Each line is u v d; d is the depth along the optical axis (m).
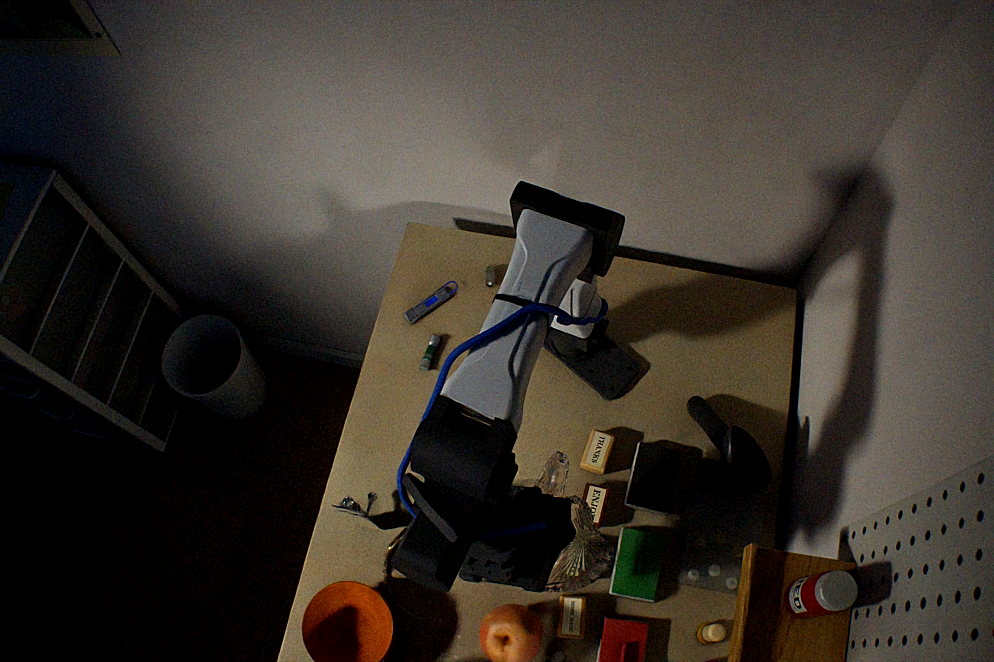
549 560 0.711
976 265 0.557
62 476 2.001
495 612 0.895
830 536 0.795
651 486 0.979
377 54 0.920
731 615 0.927
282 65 0.976
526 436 1.043
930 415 0.602
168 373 1.825
